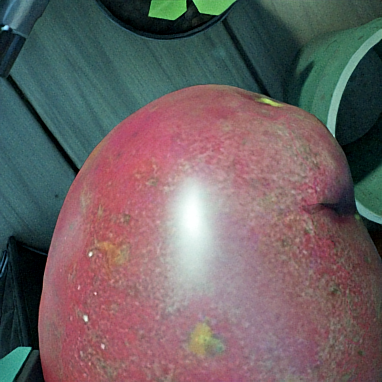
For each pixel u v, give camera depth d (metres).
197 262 0.089
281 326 0.088
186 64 0.397
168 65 0.394
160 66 0.393
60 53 0.373
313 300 0.090
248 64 0.419
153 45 0.387
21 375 0.112
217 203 0.091
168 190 0.093
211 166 0.093
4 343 0.351
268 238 0.090
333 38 0.371
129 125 0.106
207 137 0.096
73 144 0.395
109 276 0.094
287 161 0.094
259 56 0.408
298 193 0.092
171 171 0.094
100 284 0.095
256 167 0.093
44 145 0.390
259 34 0.403
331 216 0.097
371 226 0.479
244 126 0.096
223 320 0.087
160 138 0.098
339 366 0.090
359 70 0.426
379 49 0.417
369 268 0.098
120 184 0.098
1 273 0.403
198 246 0.090
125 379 0.092
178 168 0.094
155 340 0.090
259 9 0.397
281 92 0.421
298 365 0.088
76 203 0.106
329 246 0.093
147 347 0.090
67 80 0.380
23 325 0.318
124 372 0.092
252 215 0.090
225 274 0.088
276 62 0.412
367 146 0.432
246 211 0.091
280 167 0.093
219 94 0.104
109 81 0.387
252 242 0.089
